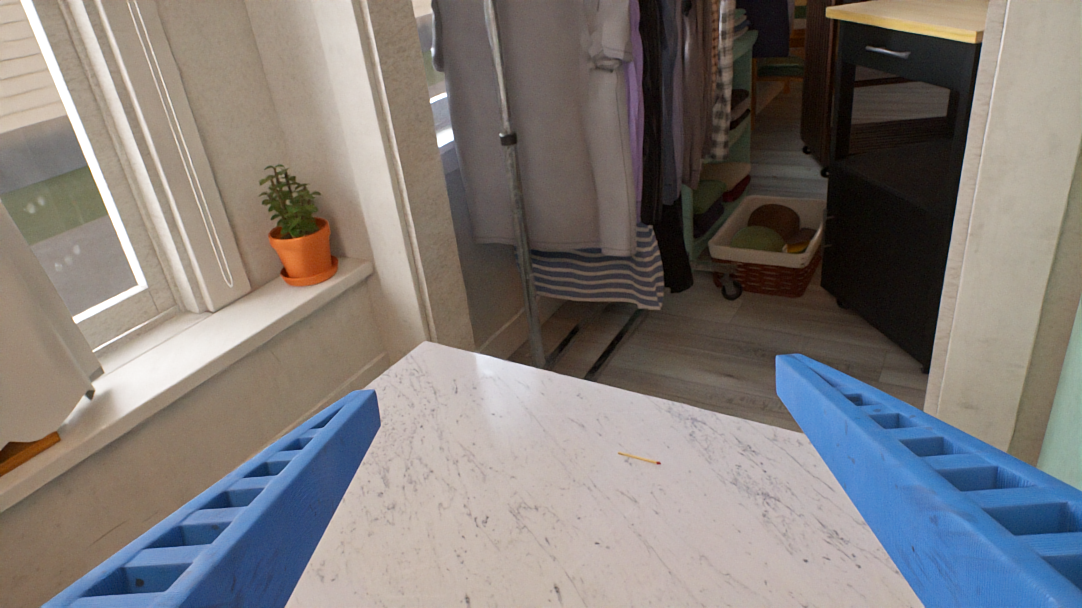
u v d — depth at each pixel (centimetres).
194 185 134.9
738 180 307.8
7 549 104.7
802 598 61.6
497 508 75.3
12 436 103.1
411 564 70.0
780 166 372.6
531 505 75.1
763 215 277.6
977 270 94.7
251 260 150.3
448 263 156.9
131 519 120.5
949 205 177.7
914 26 173.6
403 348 161.9
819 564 64.4
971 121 88.8
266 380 140.5
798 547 66.3
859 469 9.8
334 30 130.1
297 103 145.8
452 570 68.8
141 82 123.7
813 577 63.3
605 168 163.6
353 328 158.9
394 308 157.1
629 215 167.8
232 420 135.0
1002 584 6.5
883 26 184.4
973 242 93.4
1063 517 7.4
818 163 369.8
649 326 249.0
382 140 136.7
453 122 176.7
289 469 10.3
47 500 108.5
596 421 86.0
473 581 67.3
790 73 412.4
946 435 9.2
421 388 96.6
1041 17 79.6
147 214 134.0
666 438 81.8
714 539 68.3
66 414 109.8
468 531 72.9
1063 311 93.5
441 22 165.2
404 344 161.1
